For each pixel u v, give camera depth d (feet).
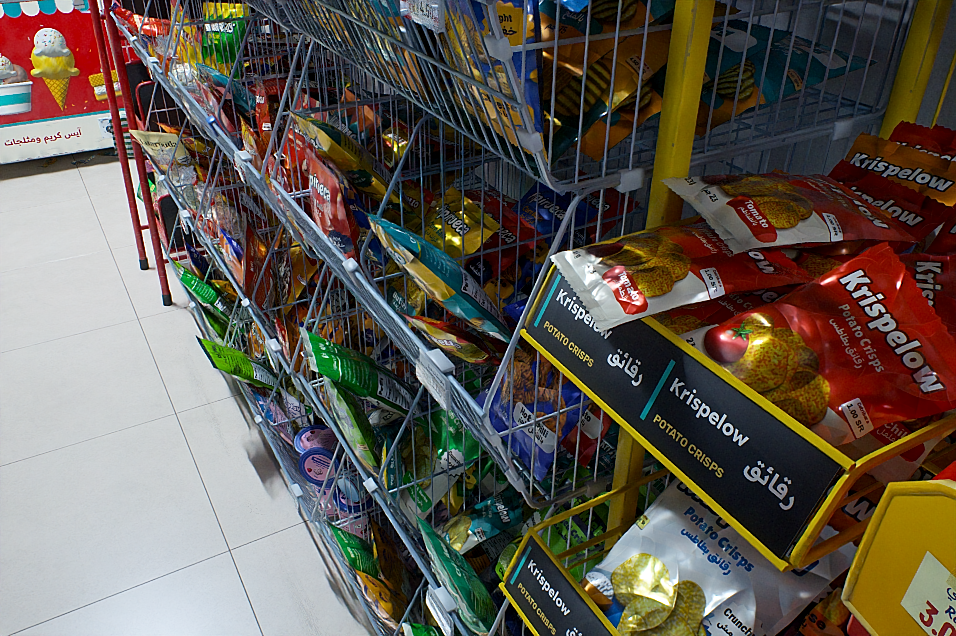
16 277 10.151
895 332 1.738
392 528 6.276
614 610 2.574
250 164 4.540
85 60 12.400
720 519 2.541
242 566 6.322
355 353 4.878
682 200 2.462
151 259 10.570
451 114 2.776
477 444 4.661
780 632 2.482
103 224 11.438
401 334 3.436
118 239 11.049
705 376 1.853
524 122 2.263
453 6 2.350
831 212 2.116
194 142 7.684
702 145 4.089
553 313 2.276
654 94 2.623
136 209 9.925
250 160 4.610
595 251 2.171
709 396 1.837
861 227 2.112
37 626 5.868
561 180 2.437
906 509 1.192
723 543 2.493
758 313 1.878
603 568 2.694
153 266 10.410
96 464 7.293
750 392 1.753
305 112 4.307
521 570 2.858
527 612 2.804
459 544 4.266
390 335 3.921
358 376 4.602
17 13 11.701
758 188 2.166
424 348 3.009
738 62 2.679
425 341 4.006
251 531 6.625
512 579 2.886
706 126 2.724
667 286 1.970
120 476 7.164
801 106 3.051
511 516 4.257
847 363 1.733
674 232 2.156
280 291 5.873
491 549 4.457
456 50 2.440
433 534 3.760
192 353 8.766
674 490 2.703
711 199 2.170
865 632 1.341
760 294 2.041
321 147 3.997
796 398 1.751
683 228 2.180
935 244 2.211
